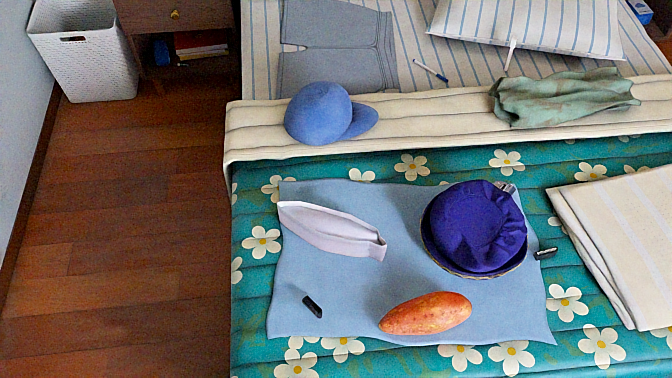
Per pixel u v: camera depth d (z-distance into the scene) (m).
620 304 1.305
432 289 1.339
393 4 2.085
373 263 1.382
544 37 1.841
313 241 1.395
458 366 1.229
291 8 2.061
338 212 1.387
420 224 1.408
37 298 1.982
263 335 1.271
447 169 1.567
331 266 1.377
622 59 1.812
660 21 2.657
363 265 1.378
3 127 2.077
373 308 1.309
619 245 1.389
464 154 1.599
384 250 1.347
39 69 2.414
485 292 1.334
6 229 2.033
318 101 1.532
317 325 1.283
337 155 1.597
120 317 1.936
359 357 1.242
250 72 1.867
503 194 1.372
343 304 1.315
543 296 1.328
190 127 2.480
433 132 1.624
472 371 1.228
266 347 1.254
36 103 2.356
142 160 2.364
